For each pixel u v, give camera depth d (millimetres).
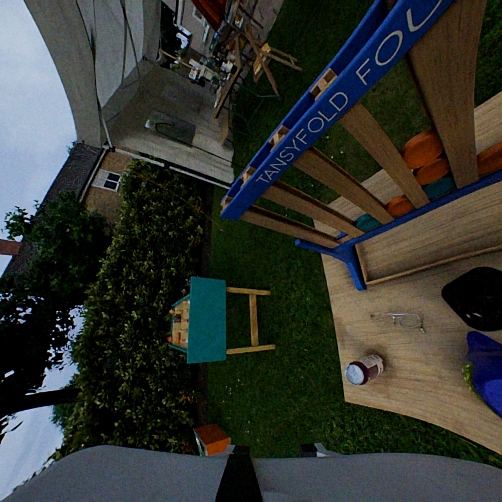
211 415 2351
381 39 100
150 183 4175
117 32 2280
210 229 3845
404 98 924
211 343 1220
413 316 377
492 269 237
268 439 1392
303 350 1317
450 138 168
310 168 219
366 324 472
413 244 400
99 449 70
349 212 581
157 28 2730
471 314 248
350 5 1421
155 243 3598
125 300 2906
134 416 2325
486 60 691
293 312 1491
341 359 510
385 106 1021
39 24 1108
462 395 281
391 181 471
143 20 2645
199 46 7466
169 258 3646
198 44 7391
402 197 282
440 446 600
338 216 351
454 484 50
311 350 1263
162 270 3389
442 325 324
